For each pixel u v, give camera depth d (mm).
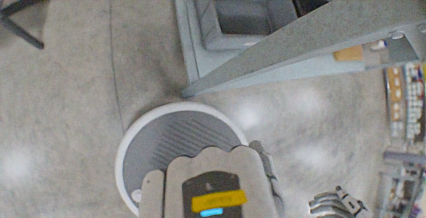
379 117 1838
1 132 449
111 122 713
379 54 1990
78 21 636
